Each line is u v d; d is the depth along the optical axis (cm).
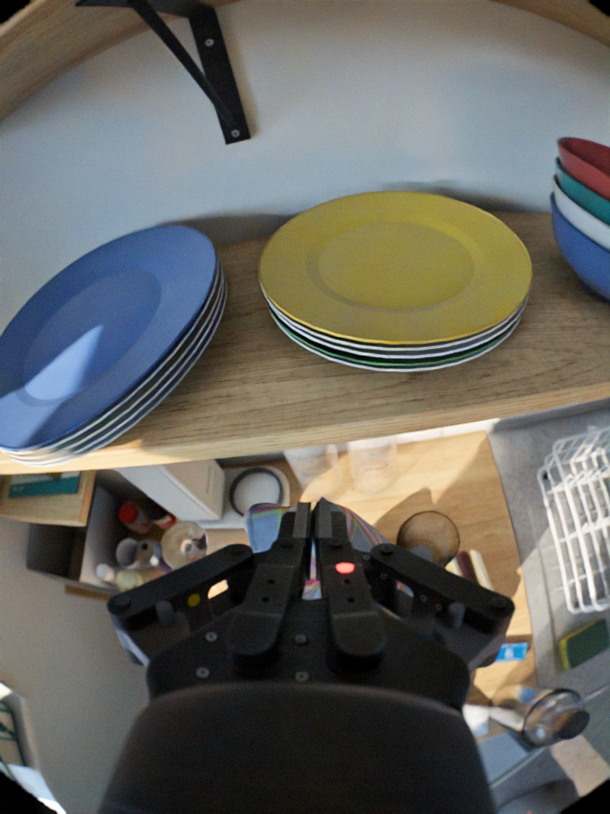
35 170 26.5
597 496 57.9
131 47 18.7
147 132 26.7
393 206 29.9
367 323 21.4
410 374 23.5
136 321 26.8
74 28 7.9
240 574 12.4
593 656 37.8
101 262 33.7
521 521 59.1
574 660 38.8
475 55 20.6
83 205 31.7
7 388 25.0
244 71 23.1
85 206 31.8
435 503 65.0
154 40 18.7
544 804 17.7
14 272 36.3
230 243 37.5
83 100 21.9
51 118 22.3
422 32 19.5
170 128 26.9
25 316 30.9
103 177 29.6
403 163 31.5
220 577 11.5
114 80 21.2
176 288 27.2
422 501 65.7
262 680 7.0
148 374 21.8
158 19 9.7
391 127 28.3
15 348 28.4
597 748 56.1
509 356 22.9
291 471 74.1
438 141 29.2
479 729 37.8
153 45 19.1
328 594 9.7
